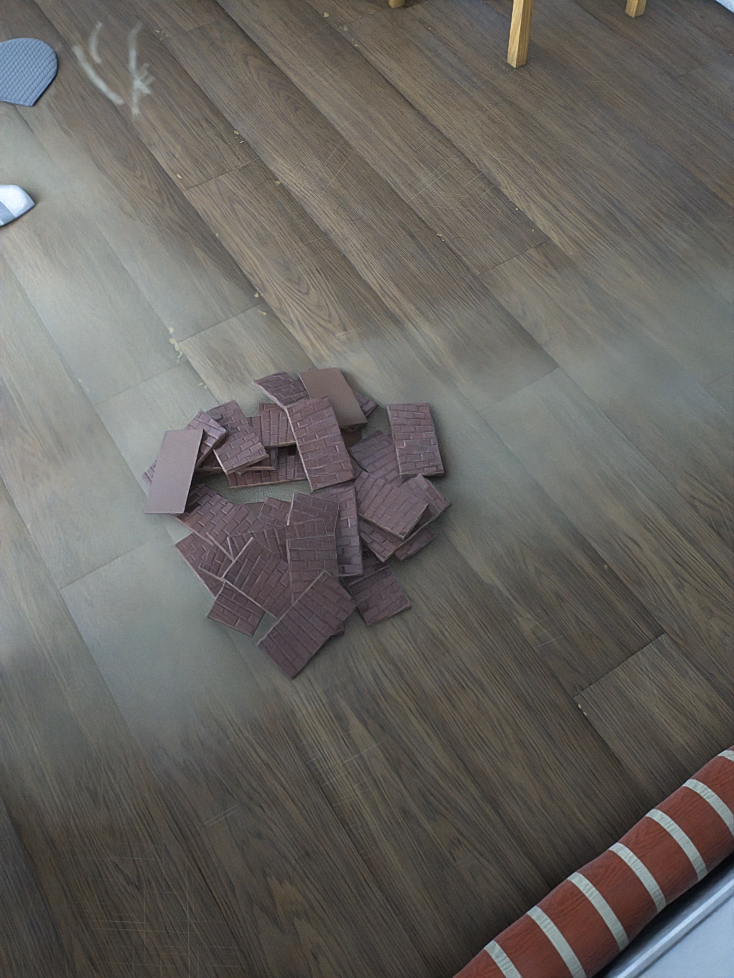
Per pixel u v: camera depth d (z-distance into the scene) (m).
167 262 1.620
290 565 1.237
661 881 1.036
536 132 1.821
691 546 1.341
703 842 1.056
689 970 0.866
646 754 1.182
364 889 1.092
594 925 1.006
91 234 1.653
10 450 1.408
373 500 1.333
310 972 1.046
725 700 1.221
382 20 2.009
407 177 1.746
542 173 1.758
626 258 1.644
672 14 2.039
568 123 1.837
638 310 1.580
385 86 1.889
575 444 1.432
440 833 1.127
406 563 1.319
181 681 1.222
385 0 2.048
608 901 1.020
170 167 1.749
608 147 1.801
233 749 1.176
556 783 1.161
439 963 1.053
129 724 1.191
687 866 1.045
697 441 1.439
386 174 1.749
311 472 1.346
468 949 1.061
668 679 1.235
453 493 1.382
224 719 1.196
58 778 1.154
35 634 1.253
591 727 1.199
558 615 1.281
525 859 1.113
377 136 1.806
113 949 1.055
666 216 1.702
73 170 1.740
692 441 1.439
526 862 1.111
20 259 1.618
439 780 1.160
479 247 1.652
